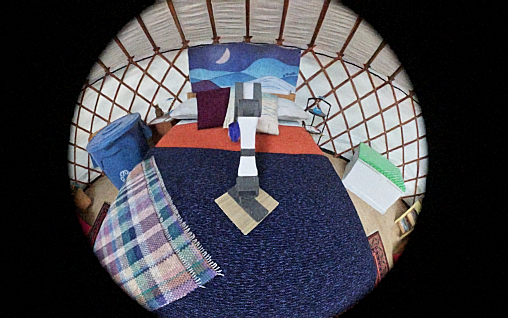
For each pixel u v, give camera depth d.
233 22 0.818
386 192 0.851
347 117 1.409
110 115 1.006
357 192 1.201
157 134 1.300
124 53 0.615
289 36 0.981
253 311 0.188
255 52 1.155
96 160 0.516
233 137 0.801
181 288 0.215
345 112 1.391
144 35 0.581
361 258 0.264
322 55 1.067
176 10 0.455
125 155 0.720
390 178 0.782
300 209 0.494
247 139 0.399
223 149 0.806
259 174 0.654
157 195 0.496
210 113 1.002
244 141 0.401
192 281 0.245
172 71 1.252
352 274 0.225
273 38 1.084
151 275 0.219
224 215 0.470
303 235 0.401
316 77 1.307
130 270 0.195
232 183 0.602
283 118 1.183
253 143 0.405
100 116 0.878
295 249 0.361
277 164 0.719
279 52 1.136
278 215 0.476
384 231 0.726
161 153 0.758
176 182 0.581
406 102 0.602
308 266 0.302
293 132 1.071
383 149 1.182
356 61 0.878
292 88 1.434
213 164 0.700
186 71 1.323
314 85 1.389
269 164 0.716
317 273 0.274
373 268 0.203
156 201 0.471
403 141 0.827
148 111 1.392
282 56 1.169
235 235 0.408
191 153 0.766
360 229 0.374
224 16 0.707
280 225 0.441
